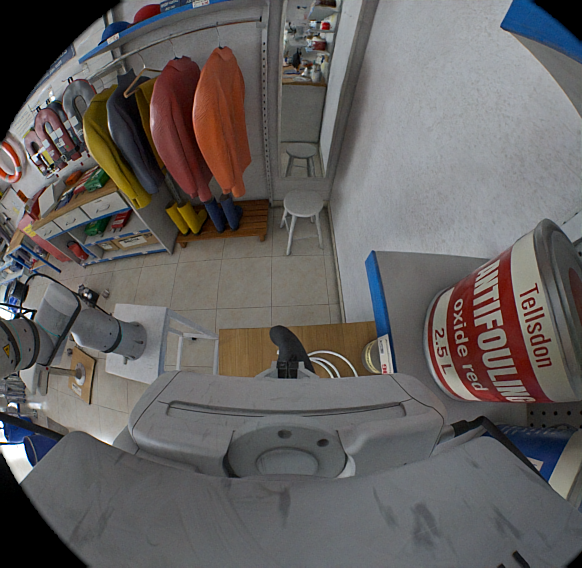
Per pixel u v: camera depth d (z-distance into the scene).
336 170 1.542
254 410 0.102
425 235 0.543
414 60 0.350
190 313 1.421
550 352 0.074
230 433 0.079
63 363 0.930
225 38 0.437
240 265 1.624
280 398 0.115
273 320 1.512
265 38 0.490
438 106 0.354
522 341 0.095
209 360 1.331
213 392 0.110
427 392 0.116
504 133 0.215
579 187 0.117
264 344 0.589
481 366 0.134
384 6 0.292
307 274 1.683
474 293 0.151
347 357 0.612
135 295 1.372
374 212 0.890
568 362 0.061
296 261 1.710
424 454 0.086
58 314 0.214
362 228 1.064
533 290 0.088
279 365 0.177
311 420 0.084
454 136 0.344
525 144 0.183
